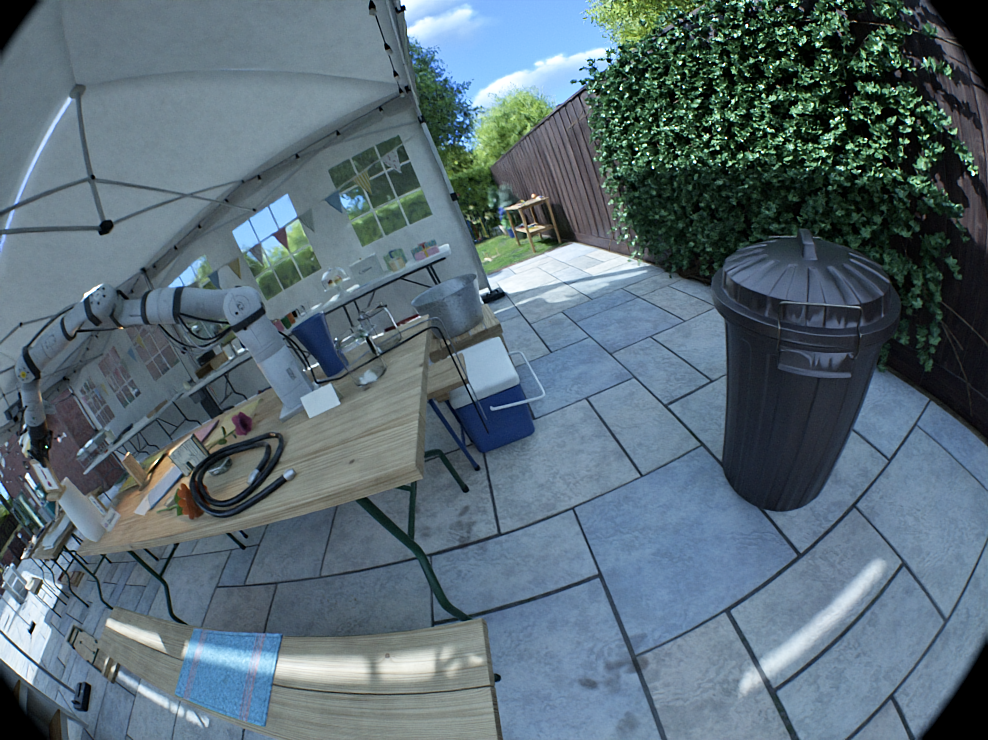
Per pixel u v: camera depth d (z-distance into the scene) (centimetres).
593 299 256.5
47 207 87.1
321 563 122.0
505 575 95.3
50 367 232.4
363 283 285.3
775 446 62.0
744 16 59.4
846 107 47.1
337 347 69.0
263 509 44.6
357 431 56.0
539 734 48.1
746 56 75.3
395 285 342.2
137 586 125.1
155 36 54.5
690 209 181.3
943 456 34.2
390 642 45.4
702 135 136.1
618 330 201.1
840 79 43.9
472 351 170.1
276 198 280.7
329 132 260.4
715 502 85.3
